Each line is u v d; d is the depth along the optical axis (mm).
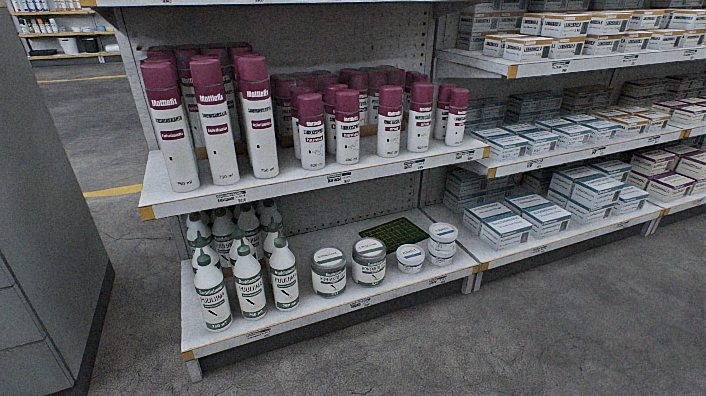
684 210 1796
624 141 1405
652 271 1510
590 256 1598
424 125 1073
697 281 1457
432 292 1353
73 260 1146
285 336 1175
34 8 5677
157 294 1414
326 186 999
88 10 5970
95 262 1324
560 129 1355
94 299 1248
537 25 1171
